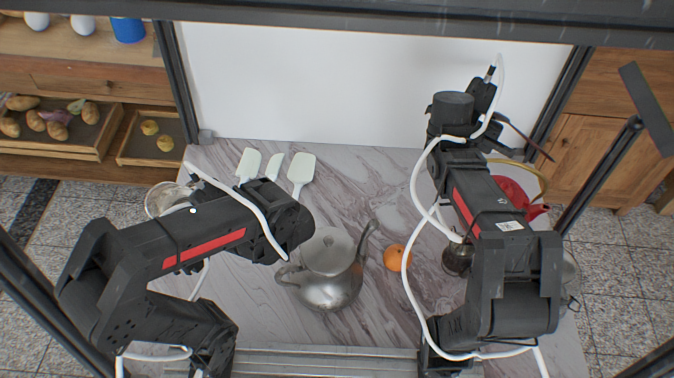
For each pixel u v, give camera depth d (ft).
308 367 2.871
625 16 0.878
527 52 3.340
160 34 3.205
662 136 2.250
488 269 1.711
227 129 4.007
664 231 7.365
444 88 3.605
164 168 6.907
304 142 4.095
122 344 1.811
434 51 3.357
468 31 0.912
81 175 6.766
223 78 3.597
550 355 3.119
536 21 0.908
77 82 5.087
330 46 3.352
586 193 2.898
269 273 3.366
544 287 1.735
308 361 2.891
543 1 0.860
